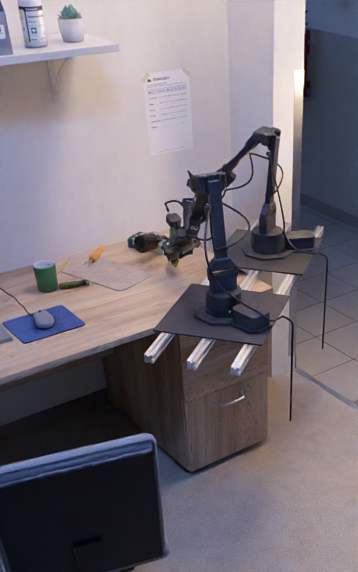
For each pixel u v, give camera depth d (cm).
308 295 446.3
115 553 199.7
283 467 318.0
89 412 348.6
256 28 283.4
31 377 304.4
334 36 477.6
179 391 286.6
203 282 278.0
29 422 333.5
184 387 283.0
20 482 171.1
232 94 310.1
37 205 285.8
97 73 274.3
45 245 296.0
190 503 299.4
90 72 272.6
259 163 314.2
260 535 285.5
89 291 278.3
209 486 307.8
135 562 205.4
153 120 296.8
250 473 314.6
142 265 296.8
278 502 300.4
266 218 288.6
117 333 253.5
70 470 174.6
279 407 353.3
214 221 239.4
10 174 273.7
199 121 309.6
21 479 171.3
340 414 349.2
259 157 312.6
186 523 290.3
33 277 287.3
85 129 282.1
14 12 247.7
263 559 275.6
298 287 454.4
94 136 285.6
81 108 277.2
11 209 280.4
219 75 304.5
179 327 249.5
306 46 490.4
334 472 315.6
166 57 287.1
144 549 203.3
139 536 199.0
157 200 316.4
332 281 461.5
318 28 485.4
